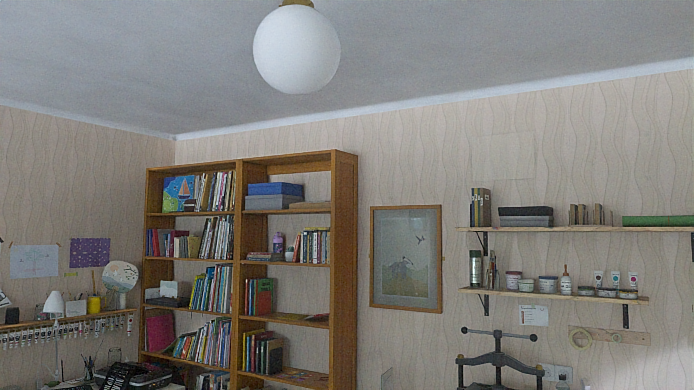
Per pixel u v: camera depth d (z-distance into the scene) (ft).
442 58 7.720
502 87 9.110
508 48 7.289
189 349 11.649
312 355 10.934
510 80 8.773
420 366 9.600
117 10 6.158
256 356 10.628
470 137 9.427
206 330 11.453
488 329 8.975
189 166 12.137
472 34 6.797
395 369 9.870
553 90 8.703
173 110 11.088
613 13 6.127
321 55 4.317
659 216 7.252
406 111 10.182
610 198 8.107
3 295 9.933
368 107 10.591
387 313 10.056
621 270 7.947
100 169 11.957
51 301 10.025
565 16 6.221
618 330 7.856
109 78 8.849
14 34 6.927
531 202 8.753
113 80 8.962
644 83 7.979
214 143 13.072
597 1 5.820
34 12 6.233
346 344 10.004
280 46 4.229
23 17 6.380
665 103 7.806
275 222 11.777
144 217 12.866
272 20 4.294
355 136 10.784
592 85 8.380
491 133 9.221
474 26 6.539
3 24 6.599
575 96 8.507
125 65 8.161
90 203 11.711
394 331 9.945
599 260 8.122
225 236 11.318
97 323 11.330
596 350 8.045
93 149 11.824
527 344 8.606
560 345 8.331
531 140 8.834
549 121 8.698
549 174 8.631
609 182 8.133
